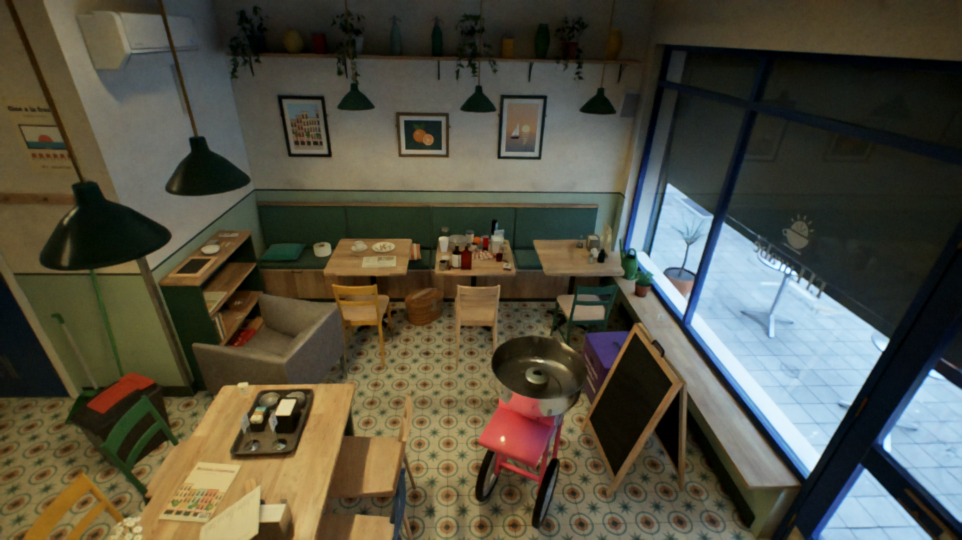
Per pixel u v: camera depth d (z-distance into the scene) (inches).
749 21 103.39
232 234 145.93
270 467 81.00
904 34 67.82
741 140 111.86
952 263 64.60
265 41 152.48
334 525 83.34
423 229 184.90
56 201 104.64
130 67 101.56
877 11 72.15
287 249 176.45
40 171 101.65
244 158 168.86
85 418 105.02
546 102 164.55
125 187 107.65
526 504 107.21
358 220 182.27
